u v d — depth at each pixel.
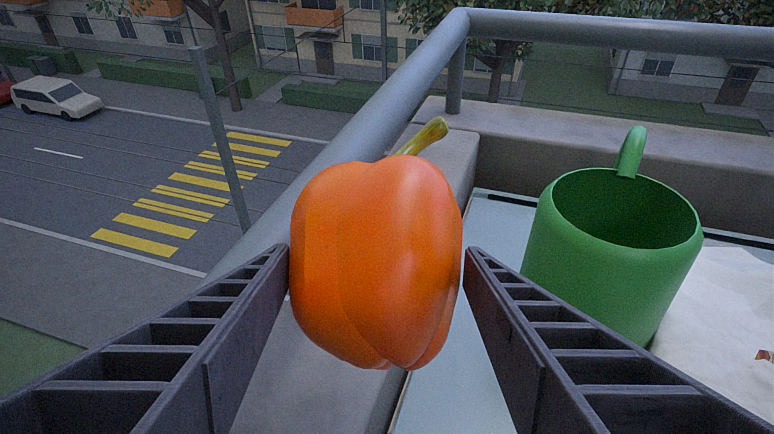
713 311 0.362
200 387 0.088
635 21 0.484
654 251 0.278
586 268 0.296
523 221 0.525
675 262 0.281
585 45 0.511
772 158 0.514
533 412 0.094
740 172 0.502
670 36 0.474
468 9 0.534
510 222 0.524
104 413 0.079
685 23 0.473
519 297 0.132
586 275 0.299
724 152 0.526
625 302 0.300
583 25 0.496
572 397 0.078
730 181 0.511
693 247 0.287
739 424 0.075
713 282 0.392
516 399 0.106
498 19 0.521
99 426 0.080
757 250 0.480
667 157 0.521
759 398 0.315
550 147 0.558
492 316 0.129
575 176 0.362
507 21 0.519
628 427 0.083
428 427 0.334
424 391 0.357
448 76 0.590
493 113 0.618
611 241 0.397
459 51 0.563
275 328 0.334
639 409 0.081
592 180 0.367
